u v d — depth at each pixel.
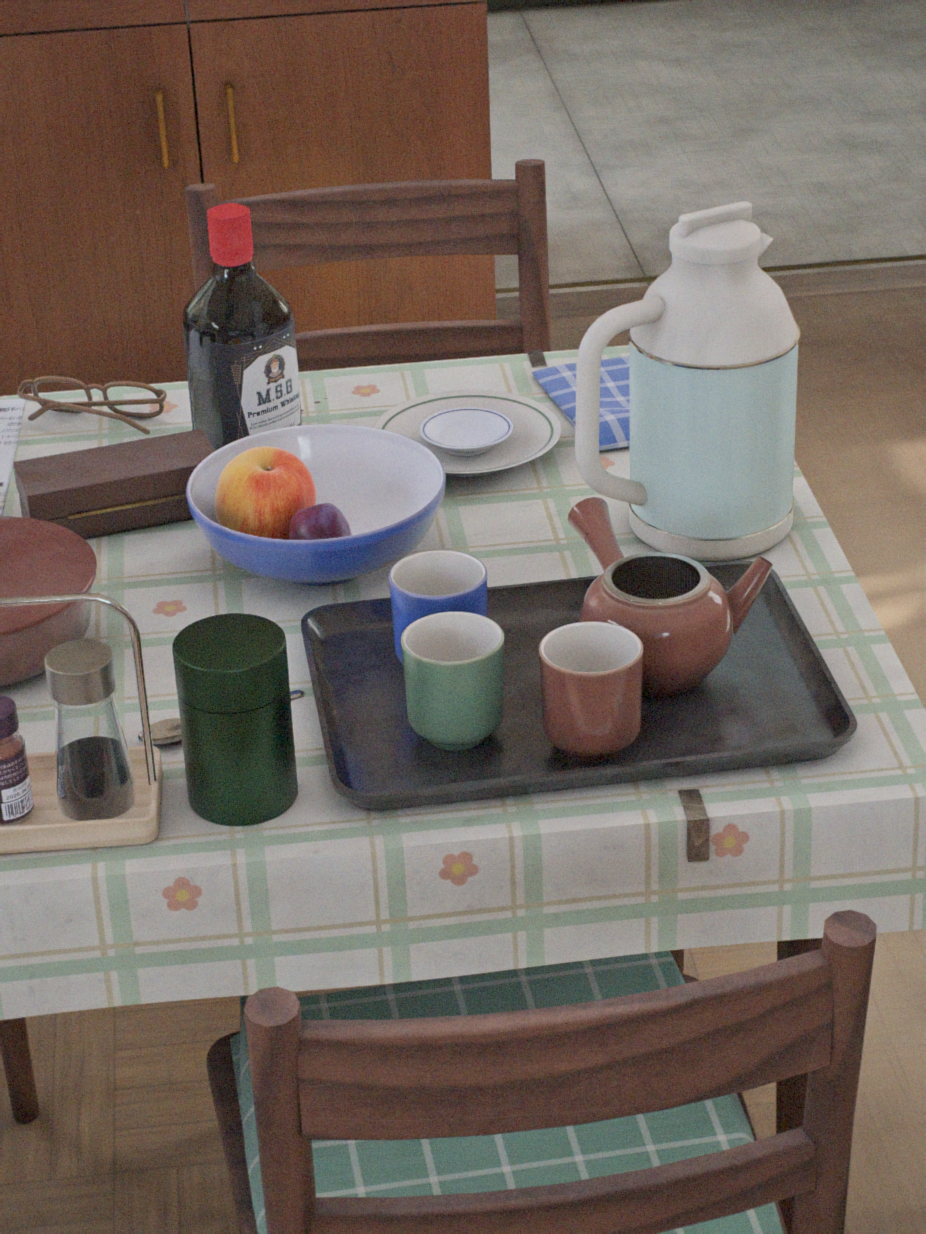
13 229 3.647
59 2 3.493
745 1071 1.486
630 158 5.016
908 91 5.303
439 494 2.030
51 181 3.618
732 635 1.957
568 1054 1.446
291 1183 1.495
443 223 2.620
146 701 1.742
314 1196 1.522
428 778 1.801
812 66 5.468
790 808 1.759
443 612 1.865
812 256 4.545
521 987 1.986
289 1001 1.430
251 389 2.203
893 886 1.796
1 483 2.237
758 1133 2.557
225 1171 2.538
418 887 1.751
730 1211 1.562
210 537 2.015
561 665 1.826
